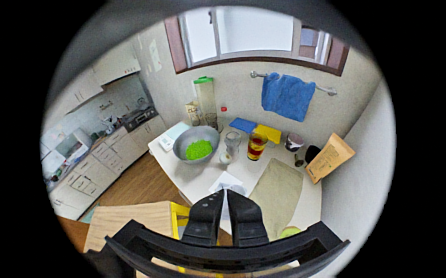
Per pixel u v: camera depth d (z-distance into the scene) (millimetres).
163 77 696
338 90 130
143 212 188
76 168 429
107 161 941
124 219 156
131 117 1205
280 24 159
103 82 568
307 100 192
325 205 150
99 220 120
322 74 144
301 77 198
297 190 199
